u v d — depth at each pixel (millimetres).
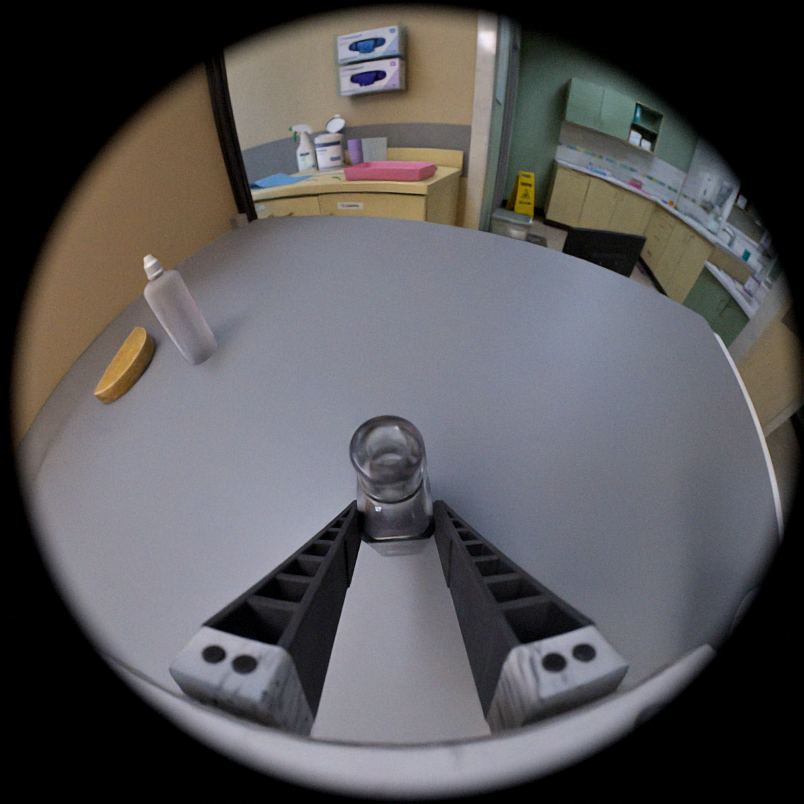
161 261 469
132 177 285
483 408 251
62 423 233
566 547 174
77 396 266
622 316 353
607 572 158
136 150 252
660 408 248
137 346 282
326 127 761
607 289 402
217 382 273
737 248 1090
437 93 605
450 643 140
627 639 121
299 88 643
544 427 238
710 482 187
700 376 282
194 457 218
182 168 389
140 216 358
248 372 281
